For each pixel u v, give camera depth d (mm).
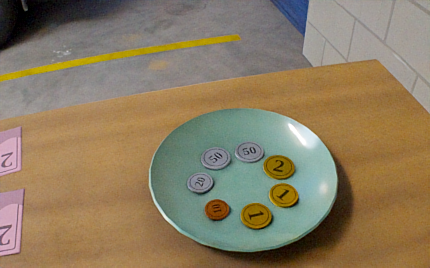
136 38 2379
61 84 2033
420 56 1181
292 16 2459
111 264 260
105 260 263
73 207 299
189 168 322
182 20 2546
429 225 270
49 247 271
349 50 1650
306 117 372
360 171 316
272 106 386
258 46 2246
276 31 2386
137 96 407
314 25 1940
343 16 1633
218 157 327
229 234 272
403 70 1292
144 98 404
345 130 356
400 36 1266
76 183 318
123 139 357
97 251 268
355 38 1576
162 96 405
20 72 2159
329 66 439
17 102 1931
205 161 324
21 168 333
